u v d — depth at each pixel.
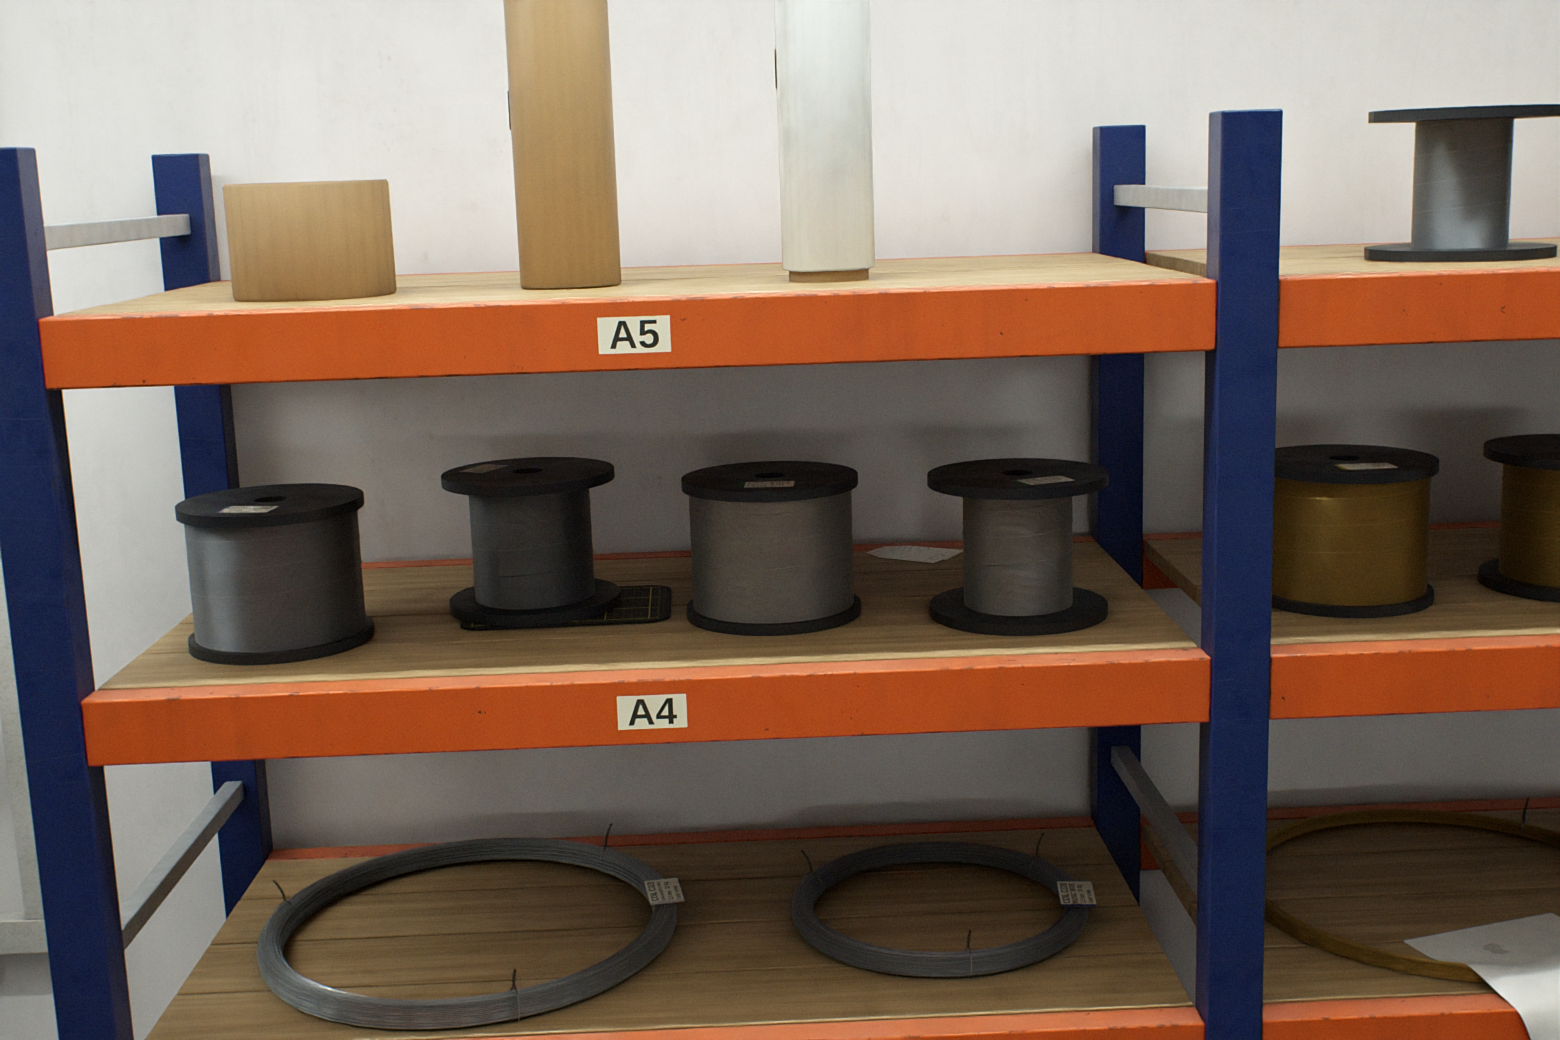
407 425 2.357
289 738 1.766
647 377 2.356
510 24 1.830
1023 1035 1.855
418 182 2.297
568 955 2.066
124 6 2.243
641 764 2.459
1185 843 2.044
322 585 1.881
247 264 1.801
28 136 2.270
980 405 2.378
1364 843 2.327
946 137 2.308
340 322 1.689
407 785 2.453
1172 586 2.358
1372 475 1.881
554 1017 1.913
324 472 2.366
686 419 2.368
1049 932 2.028
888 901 2.189
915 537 2.410
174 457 2.355
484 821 2.467
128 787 2.441
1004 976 1.977
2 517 1.710
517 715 1.770
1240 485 1.745
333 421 2.353
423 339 1.695
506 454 2.369
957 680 1.778
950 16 2.279
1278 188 1.690
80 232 1.847
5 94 2.259
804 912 2.103
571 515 2.006
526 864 2.344
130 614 2.394
